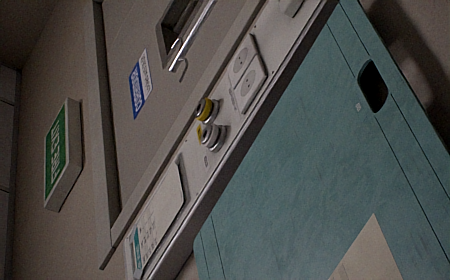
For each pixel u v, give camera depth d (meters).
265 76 1.930
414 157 1.402
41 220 3.194
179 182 2.113
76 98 3.385
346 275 1.447
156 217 2.154
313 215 1.598
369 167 1.500
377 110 1.629
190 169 2.102
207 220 1.965
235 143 1.958
